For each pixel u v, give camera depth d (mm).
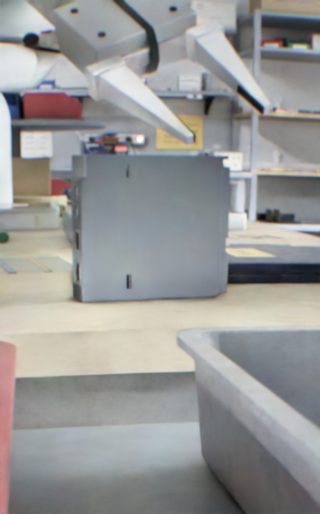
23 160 1734
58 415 487
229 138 4837
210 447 335
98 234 503
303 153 4932
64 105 2104
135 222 506
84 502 319
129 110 617
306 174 4567
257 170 4732
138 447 379
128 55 615
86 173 484
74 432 398
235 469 304
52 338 435
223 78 622
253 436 275
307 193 5064
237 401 286
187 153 4838
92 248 505
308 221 5145
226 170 507
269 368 354
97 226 500
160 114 596
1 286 587
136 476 345
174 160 496
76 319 465
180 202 509
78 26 606
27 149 4669
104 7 612
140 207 503
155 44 615
